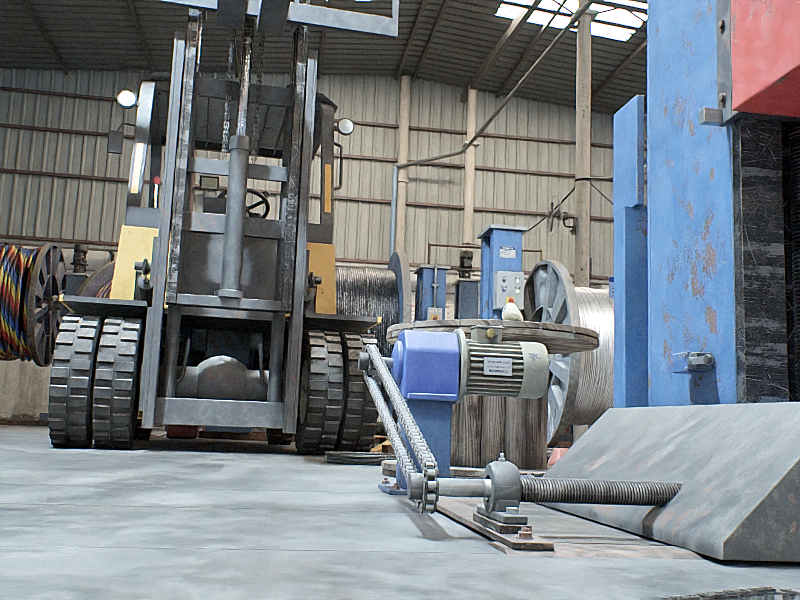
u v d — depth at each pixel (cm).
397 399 168.9
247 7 425.0
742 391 154.0
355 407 425.0
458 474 258.8
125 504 161.2
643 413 182.6
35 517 136.5
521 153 1520.1
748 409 143.5
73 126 1400.3
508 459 274.5
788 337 170.1
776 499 116.0
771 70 145.2
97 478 223.8
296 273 421.8
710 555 116.7
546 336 266.1
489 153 1510.6
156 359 399.9
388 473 279.8
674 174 186.1
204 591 83.1
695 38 180.7
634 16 1206.2
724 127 166.3
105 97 1410.5
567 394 561.4
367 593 85.2
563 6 1145.8
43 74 1407.9
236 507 163.2
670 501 136.5
